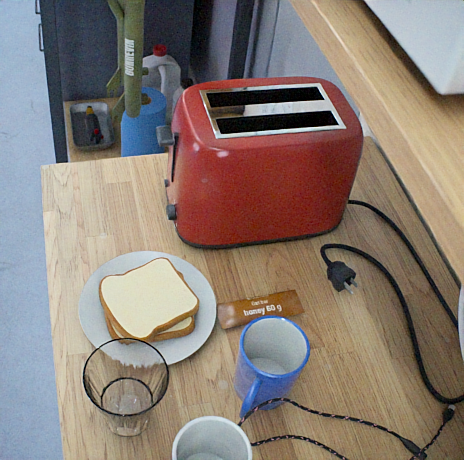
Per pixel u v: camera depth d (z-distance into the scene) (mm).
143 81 2142
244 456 616
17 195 2194
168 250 894
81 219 921
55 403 1667
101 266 843
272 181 813
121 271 847
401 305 856
